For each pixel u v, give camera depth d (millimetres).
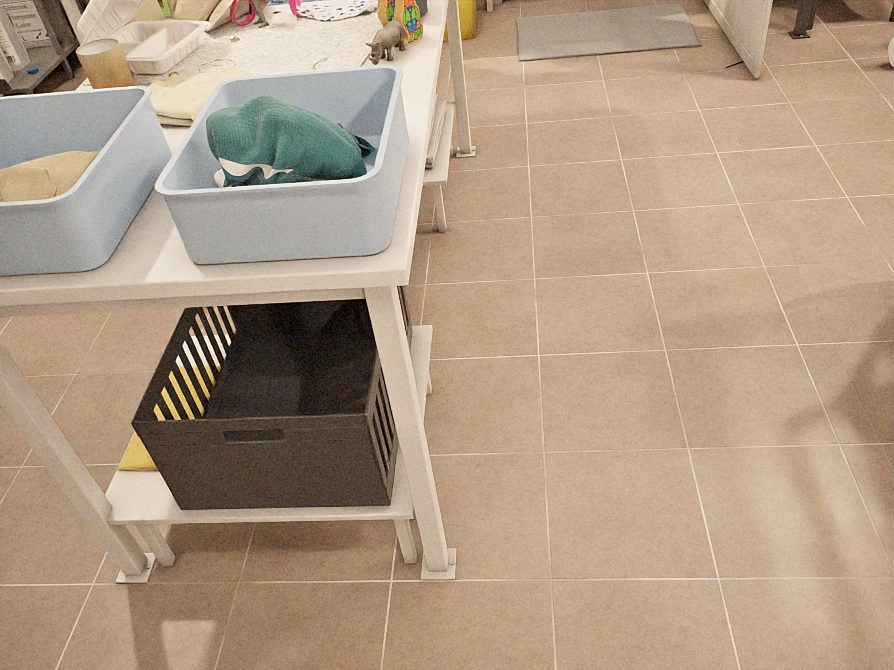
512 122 2976
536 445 1785
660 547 1556
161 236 1134
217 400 1691
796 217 2325
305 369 1757
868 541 1517
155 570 1647
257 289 1047
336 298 1094
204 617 1552
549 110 3017
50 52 3778
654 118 2875
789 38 3257
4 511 1814
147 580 1627
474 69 3380
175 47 1572
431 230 2490
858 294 2044
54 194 1105
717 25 3440
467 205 2575
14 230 1039
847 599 1436
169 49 1559
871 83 2888
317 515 1463
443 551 1513
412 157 1228
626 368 1936
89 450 1930
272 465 1394
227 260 1054
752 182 2490
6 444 1978
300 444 1348
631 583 1505
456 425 1858
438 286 2267
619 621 1451
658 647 1407
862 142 2595
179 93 1476
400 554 1610
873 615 1408
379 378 1414
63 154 1189
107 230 1097
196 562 1651
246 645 1498
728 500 1620
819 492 1611
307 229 1012
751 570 1498
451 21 2501
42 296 1077
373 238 1020
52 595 1630
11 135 1317
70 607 1604
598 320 2080
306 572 1603
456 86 2649
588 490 1677
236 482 1435
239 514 1485
